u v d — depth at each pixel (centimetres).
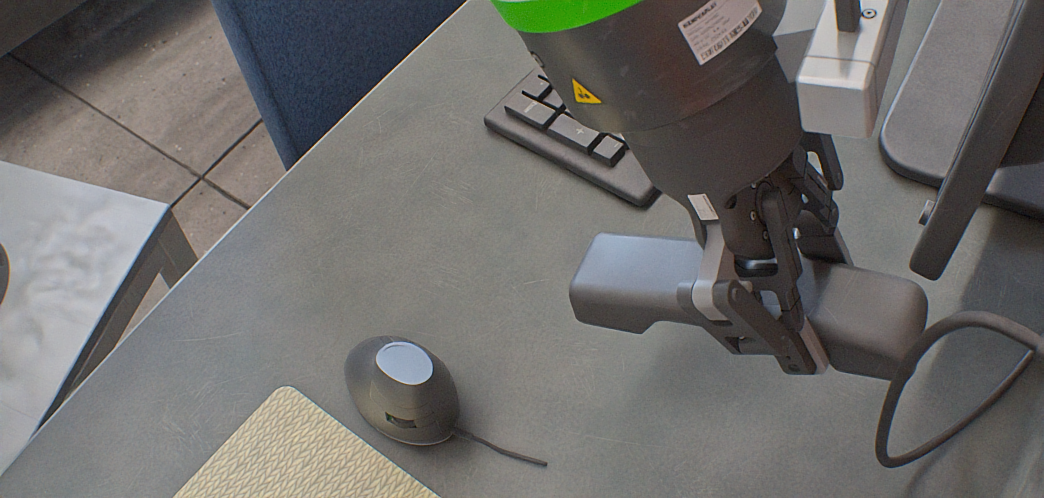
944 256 52.2
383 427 59.3
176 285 69.8
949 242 51.2
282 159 92.0
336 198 73.1
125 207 97.2
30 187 100.3
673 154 40.6
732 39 36.2
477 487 59.0
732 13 35.9
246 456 60.8
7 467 61.7
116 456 61.7
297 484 59.4
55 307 90.5
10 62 204.7
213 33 201.8
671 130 39.6
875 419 59.1
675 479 58.2
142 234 94.9
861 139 72.3
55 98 195.5
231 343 66.4
